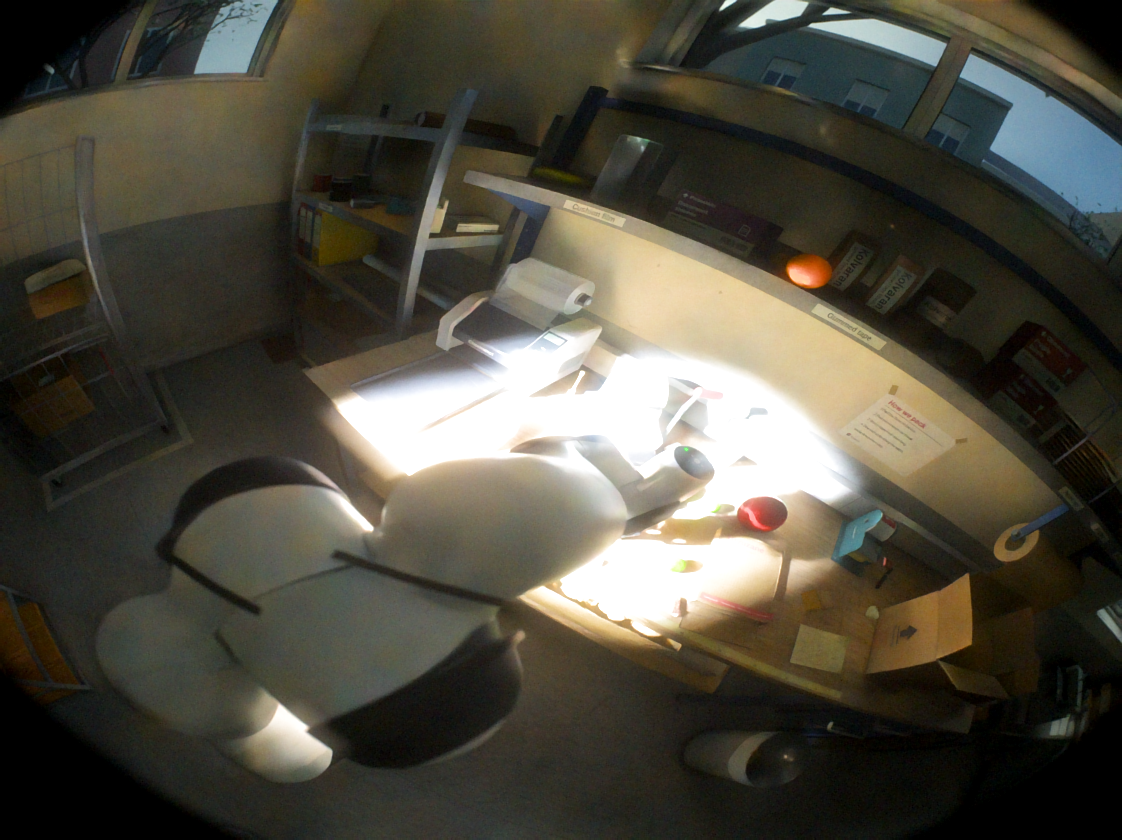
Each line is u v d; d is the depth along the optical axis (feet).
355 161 4.664
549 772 2.083
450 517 0.494
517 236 3.938
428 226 2.954
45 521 1.886
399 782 1.506
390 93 3.584
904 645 1.671
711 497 3.068
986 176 1.347
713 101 2.166
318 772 0.350
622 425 2.925
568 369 3.754
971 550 2.652
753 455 3.524
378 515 4.683
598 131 2.813
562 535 0.554
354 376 3.018
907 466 2.856
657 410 3.041
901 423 2.749
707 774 2.153
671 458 1.562
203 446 4.346
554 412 3.418
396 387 3.054
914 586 2.620
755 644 1.917
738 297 3.088
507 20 2.236
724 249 2.118
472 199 3.966
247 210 4.519
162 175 2.767
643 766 2.288
